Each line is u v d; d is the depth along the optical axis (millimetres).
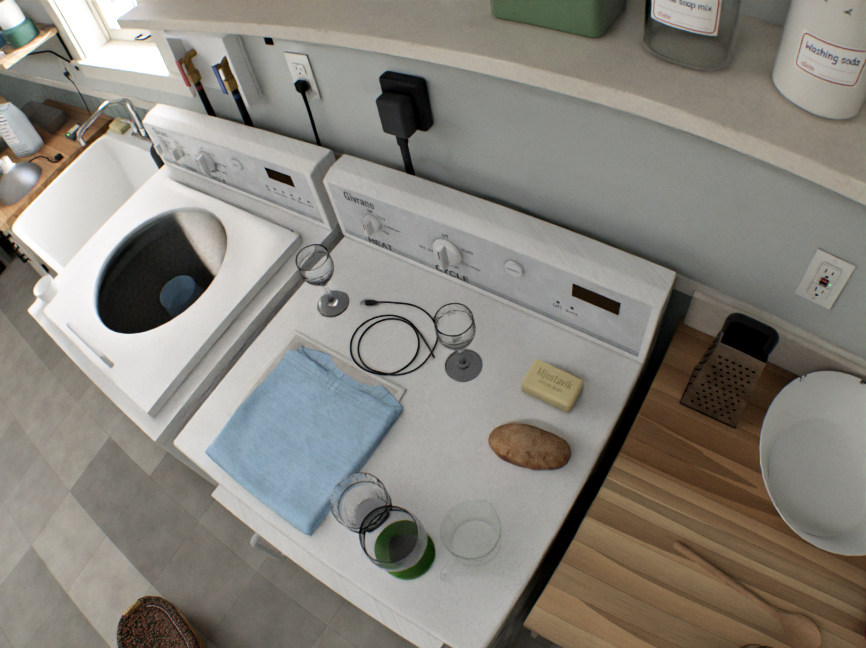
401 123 985
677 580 780
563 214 1035
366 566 853
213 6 746
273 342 1122
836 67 381
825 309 807
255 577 1732
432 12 603
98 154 1862
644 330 905
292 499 917
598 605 781
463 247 1025
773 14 525
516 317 1076
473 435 956
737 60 490
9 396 2312
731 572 768
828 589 715
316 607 1657
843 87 393
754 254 828
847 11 343
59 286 1332
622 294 873
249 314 1171
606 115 805
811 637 675
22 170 1729
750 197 754
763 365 764
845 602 698
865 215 638
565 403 930
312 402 1021
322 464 949
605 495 879
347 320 1126
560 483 887
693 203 833
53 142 1936
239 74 1176
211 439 1016
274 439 988
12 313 2644
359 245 1235
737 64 485
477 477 914
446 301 1119
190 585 1731
